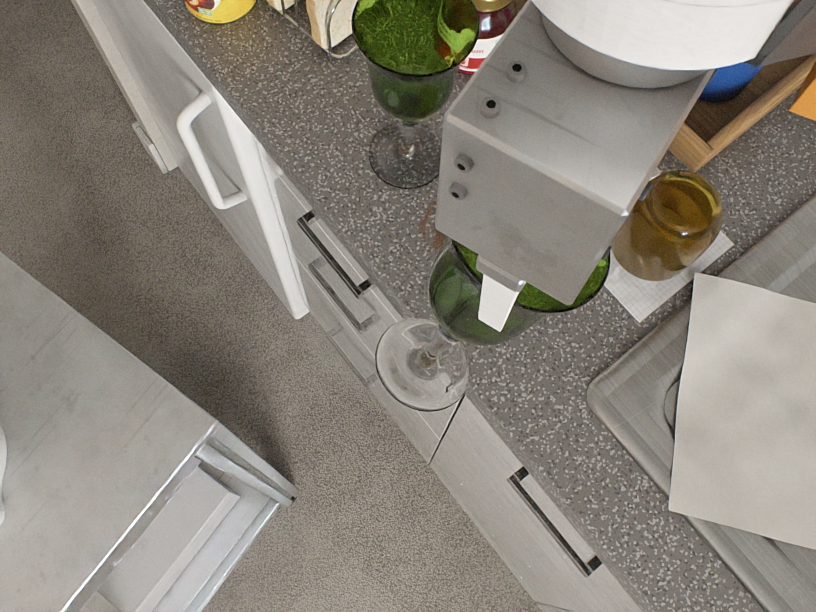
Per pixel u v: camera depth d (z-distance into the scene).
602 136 0.203
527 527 0.905
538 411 0.604
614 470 0.589
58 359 0.720
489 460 0.852
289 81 0.708
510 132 0.203
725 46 0.171
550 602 1.110
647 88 0.208
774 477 0.592
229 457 0.848
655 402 0.609
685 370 0.619
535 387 0.611
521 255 0.250
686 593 0.559
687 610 0.555
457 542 1.423
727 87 0.678
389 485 1.456
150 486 0.681
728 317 0.635
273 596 1.379
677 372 0.620
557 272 0.245
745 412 0.611
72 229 1.625
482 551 1.418
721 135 0.660
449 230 0.267
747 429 0.606
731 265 0.654
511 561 1.190
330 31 0.695
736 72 0.656
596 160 0.200
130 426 0.700
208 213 1.649
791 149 0.700
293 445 1.477
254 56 0.717
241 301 1.580
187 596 1.236
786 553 0.575
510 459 0.760
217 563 1.256
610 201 0.195
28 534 0.663
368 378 1.135
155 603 1.212
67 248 1.609
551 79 0.209
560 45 0.210
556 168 0.199
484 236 0.254
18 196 1.649
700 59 0.175
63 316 0.735
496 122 0.204
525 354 0.621
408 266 0.645
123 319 1.557
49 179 1.666
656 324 0.634
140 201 1.654
